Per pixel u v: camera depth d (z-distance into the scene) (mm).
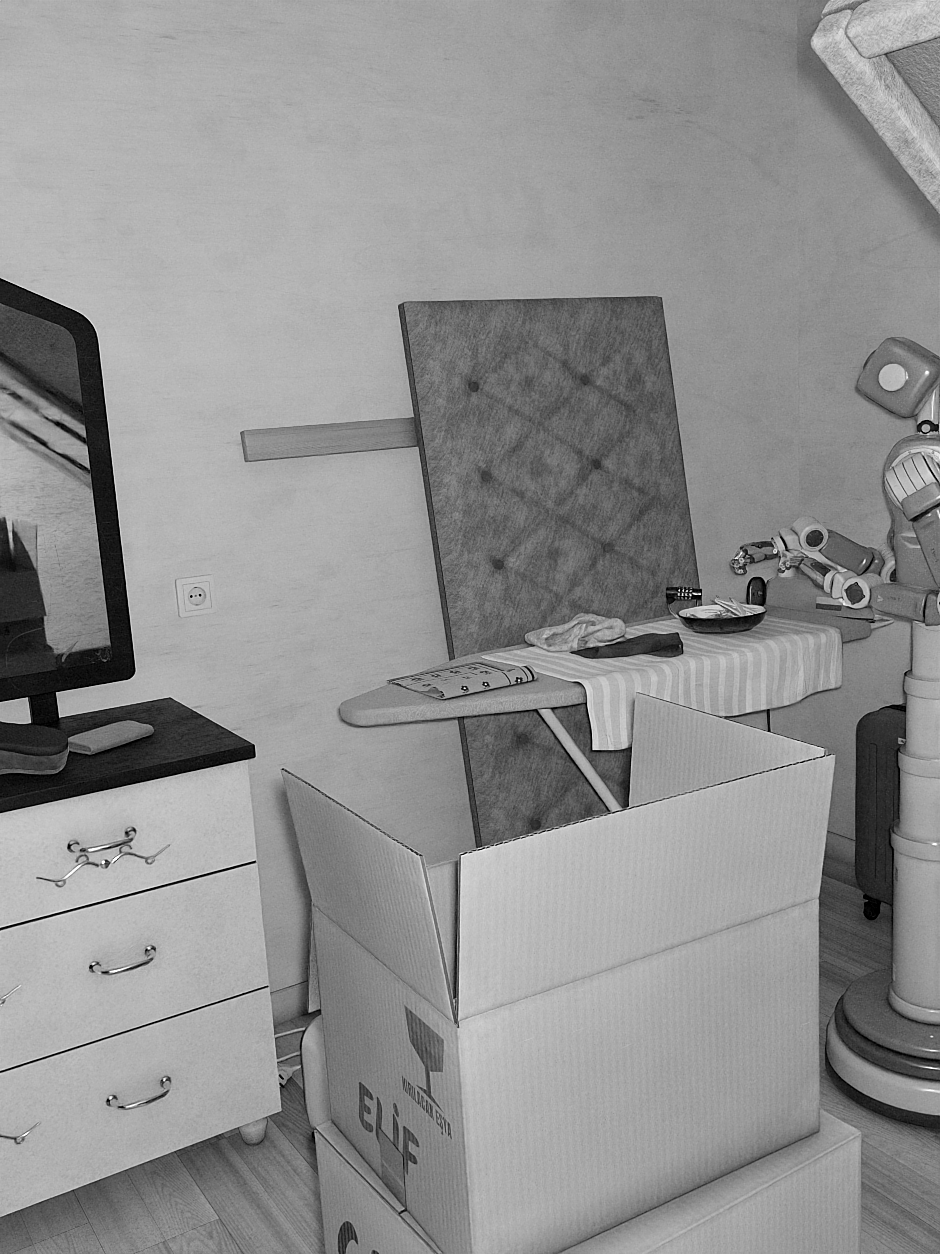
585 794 2888
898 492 2090
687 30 3054
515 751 2794
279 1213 2167
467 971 936
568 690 2126
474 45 2751
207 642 2614
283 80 2532
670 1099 1071
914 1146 2252
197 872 2175
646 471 2999
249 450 2557
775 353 3360
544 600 2835
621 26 2950
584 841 960
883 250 3119
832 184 3222
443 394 2706
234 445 2585
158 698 2574
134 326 2442
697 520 3295
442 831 2999
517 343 2814
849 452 3309
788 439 3431
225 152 2489
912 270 3056
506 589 2782
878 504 3254
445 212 2770
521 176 2861
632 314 2979
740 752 1207
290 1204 2190
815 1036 1152
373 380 2734
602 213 2996
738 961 1088
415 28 2670
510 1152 990
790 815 1076
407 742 2911
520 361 2812
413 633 2878
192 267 2486
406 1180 1084
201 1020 2219
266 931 2783
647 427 2999
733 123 3172
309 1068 2313
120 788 2080
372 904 1037
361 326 2700
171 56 2407
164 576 2545
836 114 3177
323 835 1098
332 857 1093
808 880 1113
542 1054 992
